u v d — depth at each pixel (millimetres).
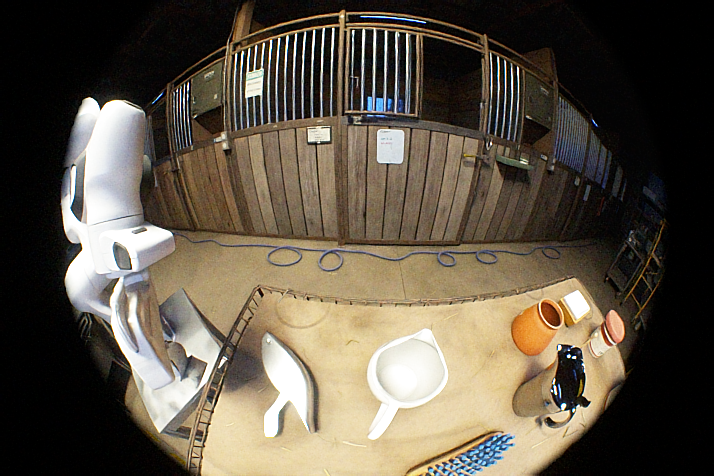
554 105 917
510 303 329
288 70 2130
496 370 195
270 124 1295
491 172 1443
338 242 1808
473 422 118
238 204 1706
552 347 178
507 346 233
